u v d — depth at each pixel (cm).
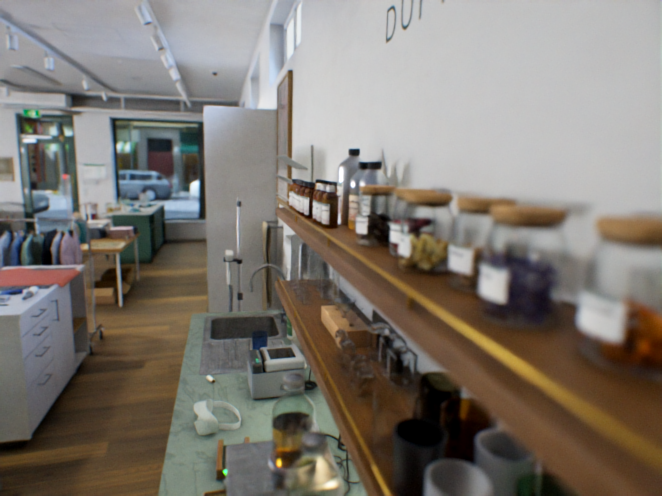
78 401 354.8
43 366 316.9
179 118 1025.6
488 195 78.9
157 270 786.8
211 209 363.4
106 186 1016.2
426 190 84.6
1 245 404.1
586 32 57.3
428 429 70.2
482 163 80.6
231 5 408.5
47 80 810.9
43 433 312.4
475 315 53.9
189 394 183.5
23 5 421.4
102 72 734.7
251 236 374.3
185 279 730.8
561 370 39.6
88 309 573.4
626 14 51.7
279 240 364.9
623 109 52.3
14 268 390.0
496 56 75.9
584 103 57.8
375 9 133.6
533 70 67.1
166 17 446.7
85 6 420.2
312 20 222.6
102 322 528.6
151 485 264.7
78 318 416.3
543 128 65.2
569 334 48.3
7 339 280.5
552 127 63.5
